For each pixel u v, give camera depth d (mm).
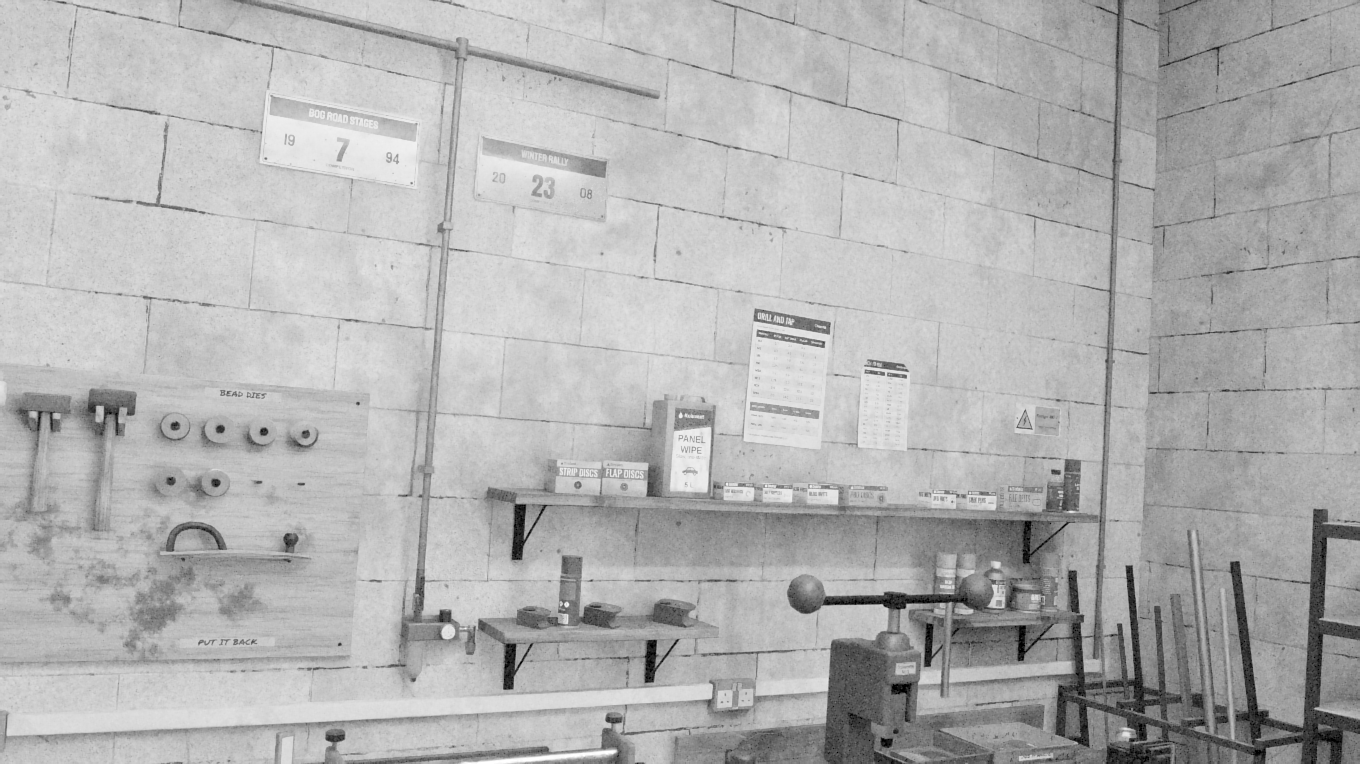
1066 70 3986
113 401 2365
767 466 3306
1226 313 3893
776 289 3333
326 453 2652
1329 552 3477
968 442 3710
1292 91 3720
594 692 2981
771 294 3324
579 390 3008
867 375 3496
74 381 2384
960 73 3724
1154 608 3740
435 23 2823
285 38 2637
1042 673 3829
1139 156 4178
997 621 3493
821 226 3421
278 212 2625
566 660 2975
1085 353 4006
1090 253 4028
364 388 2721
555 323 2977
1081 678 3864
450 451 2827
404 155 2775
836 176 3454
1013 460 3815
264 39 2613
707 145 3221
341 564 2665
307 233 2657
